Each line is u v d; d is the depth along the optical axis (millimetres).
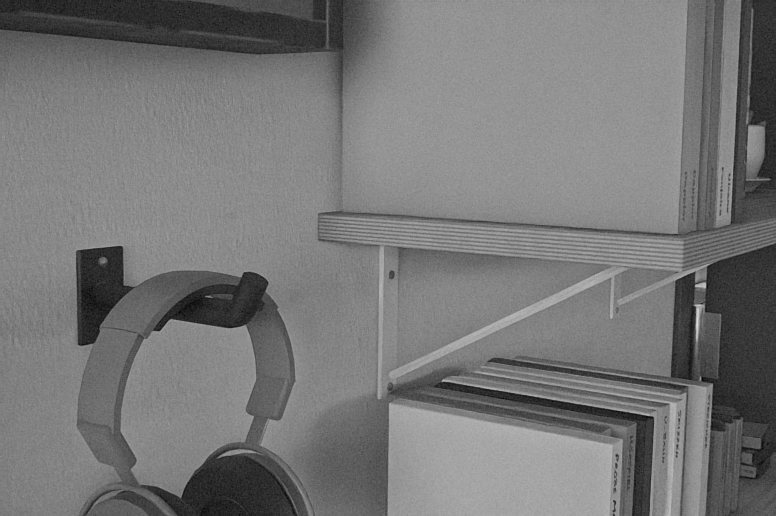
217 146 743
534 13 740
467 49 773
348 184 845
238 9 636
